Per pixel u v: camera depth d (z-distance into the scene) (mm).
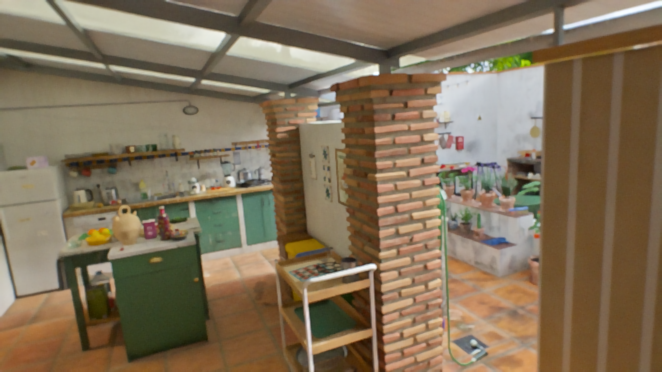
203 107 5560
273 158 4304
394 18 1782
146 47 2999
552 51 1362
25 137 4802
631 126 1191
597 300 1361
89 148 5082
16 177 4295
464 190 4969
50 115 4872
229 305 3938
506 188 4272
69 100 4928
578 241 1397
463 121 7404
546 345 1582
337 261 2725
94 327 3686
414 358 2510
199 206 5153
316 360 2670
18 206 4337
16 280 4421
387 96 2167
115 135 5178
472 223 4753
